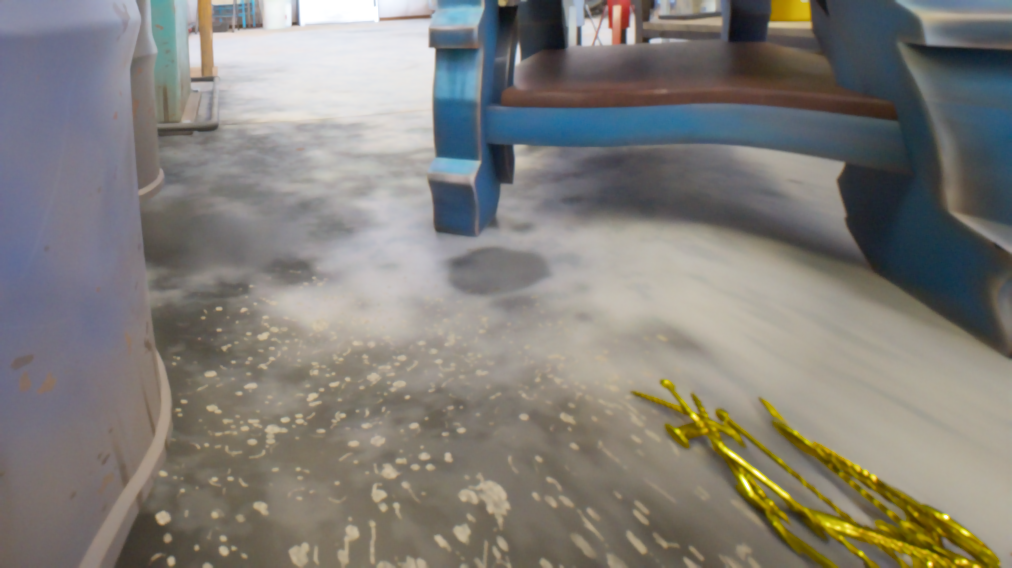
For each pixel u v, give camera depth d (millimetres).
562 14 913
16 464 154
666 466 223
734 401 257
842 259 386
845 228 430
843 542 208
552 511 202
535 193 704
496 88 615
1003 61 302
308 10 7115
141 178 844
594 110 505
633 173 662
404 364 365
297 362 394
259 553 190
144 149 857
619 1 1359
